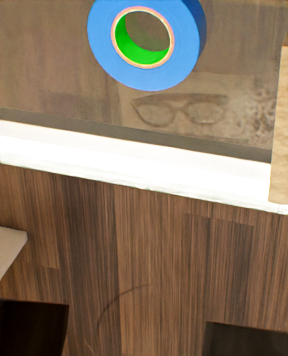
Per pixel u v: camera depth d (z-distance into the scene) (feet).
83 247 6.416
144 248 6.185
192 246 5.996
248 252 5.840
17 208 6.392
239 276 6.025
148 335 6.836
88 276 6.619
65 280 6.753
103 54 1.443
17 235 6.484
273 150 1.267
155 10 1.351
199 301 6.350
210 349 0.651
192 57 1.384
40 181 6.112
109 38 1.417
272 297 6.046
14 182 6.216
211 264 6.046
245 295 6.131
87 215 6.170
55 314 0.608
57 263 6.650
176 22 1.352
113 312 6.802
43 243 6.551
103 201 6.017
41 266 6.745
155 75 1.433
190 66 1.397
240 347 0.569
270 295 6.040
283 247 5.695
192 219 5.824
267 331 0.514
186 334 6.658
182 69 1.406
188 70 1.403
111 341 7.065
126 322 6.827
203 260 6.049
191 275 6.195
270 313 6.161
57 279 6.781
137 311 6.687
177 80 1.424
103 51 1.439
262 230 5.663
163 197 5.786
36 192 6.203
